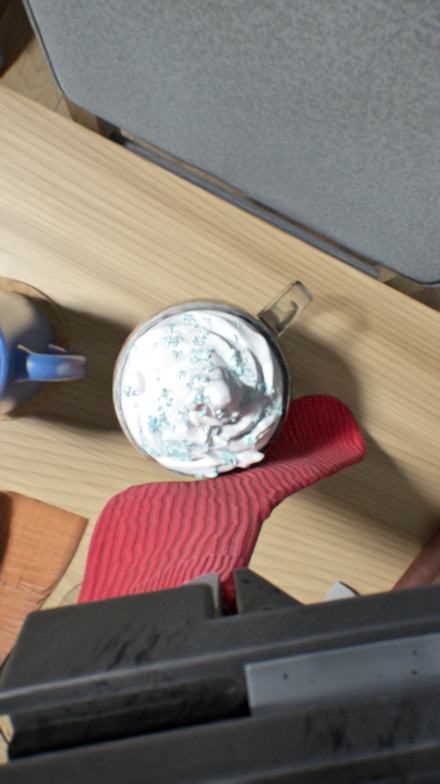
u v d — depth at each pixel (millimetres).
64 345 341
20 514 354
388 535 373
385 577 376
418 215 392
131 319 347
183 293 347
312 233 1090
